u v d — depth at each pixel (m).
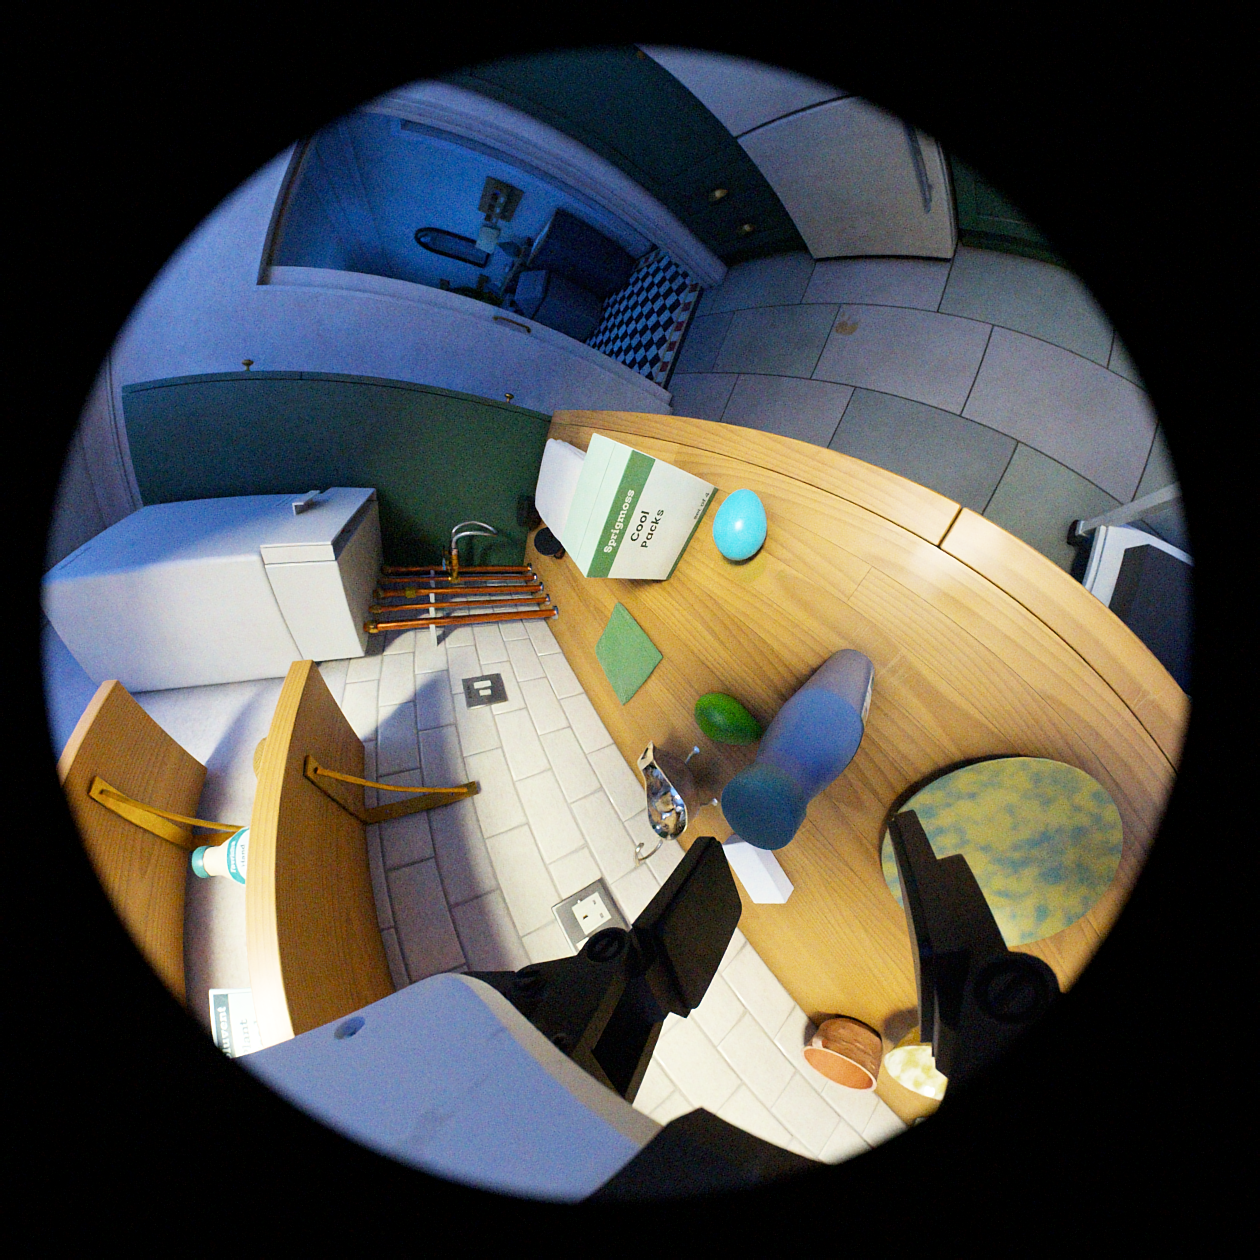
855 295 0.516
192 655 0.203
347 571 0.376
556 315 1.757
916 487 0.147
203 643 0.214
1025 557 0.088
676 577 0.382
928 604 0.152
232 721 0.242
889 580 0.177
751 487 0.274
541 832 0.364
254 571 0.244
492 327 0.735
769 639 0.277
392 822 0.287
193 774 0.134
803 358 0.773
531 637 0.743
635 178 0.421
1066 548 0.243
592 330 1.967
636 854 0.298
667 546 0.338
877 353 0.553
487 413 0.615
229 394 0.206
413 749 0.388
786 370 0.845
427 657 0.555
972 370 0.332
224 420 0.227
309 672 0.215
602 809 0.428
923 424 0.519
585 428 0.556
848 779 0.205
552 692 0.612
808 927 0.211
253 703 0.287
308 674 0.212
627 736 0.517
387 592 0.566
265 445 0.329
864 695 0.129
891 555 0.173
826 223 0.345
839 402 0.722
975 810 0.106
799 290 0.669
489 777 0.406
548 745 0.498
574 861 0.342
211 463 0.249
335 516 0.372
